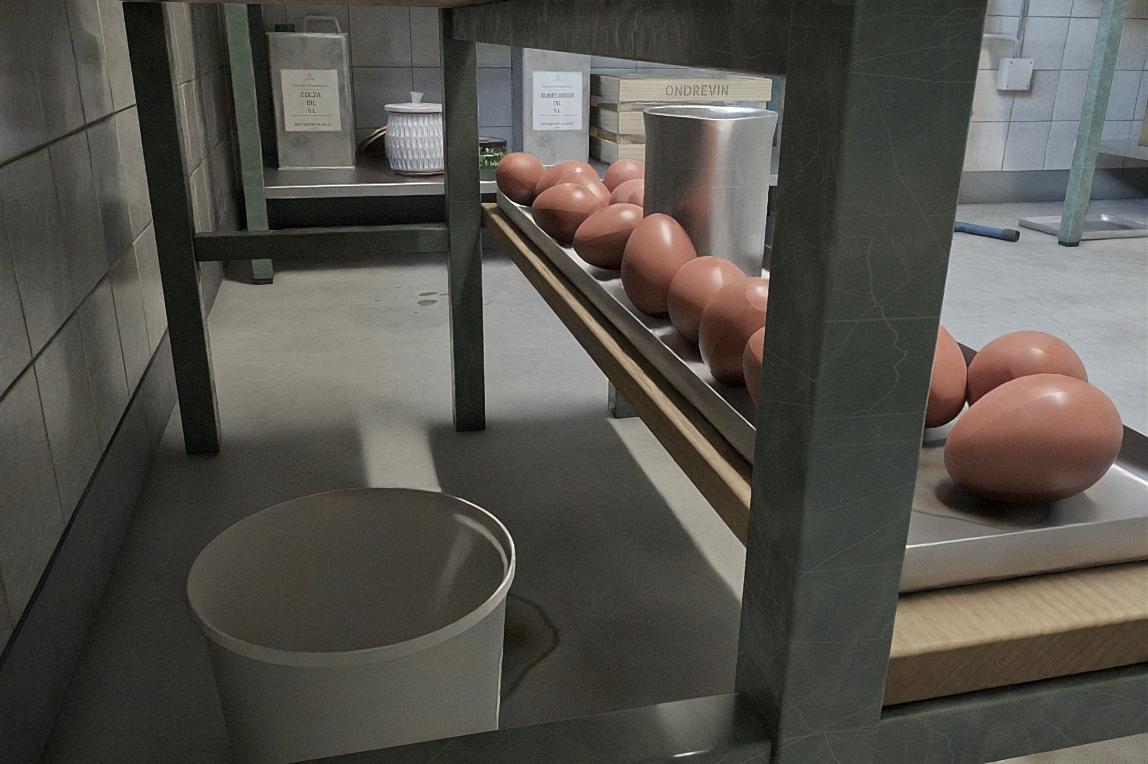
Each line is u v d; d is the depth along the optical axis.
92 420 0.933
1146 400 1.432
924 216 0.277
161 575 0.943
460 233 1.193
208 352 1.180
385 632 0.748
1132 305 1.935
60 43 0.922
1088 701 0.374
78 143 0.960
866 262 0.277
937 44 0.260
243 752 0.594
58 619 0.774
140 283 1.207
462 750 0.334
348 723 0.554
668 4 0.417
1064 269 2.223
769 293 0.315
